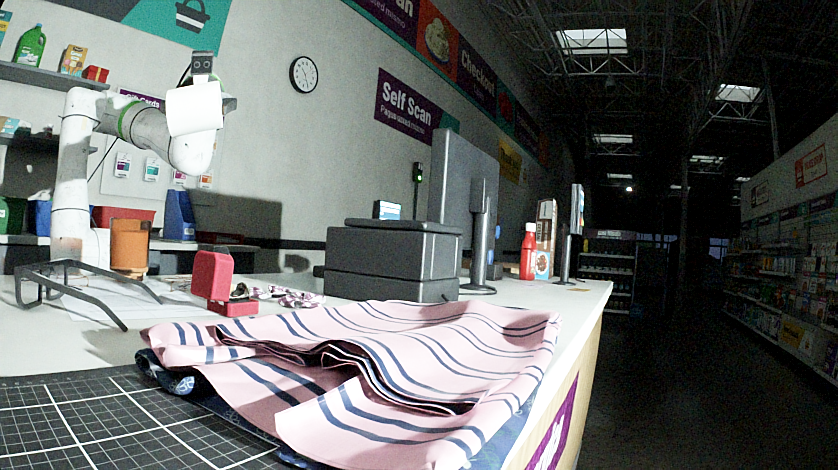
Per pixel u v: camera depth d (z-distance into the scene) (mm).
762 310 4326
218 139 2651
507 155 8438
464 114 6407
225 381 208
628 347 4274
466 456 162
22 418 116
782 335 3366
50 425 124
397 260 646
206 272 437
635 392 2766
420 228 631
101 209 1600
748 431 1778
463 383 252
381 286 657
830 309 2303
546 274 1474
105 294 451
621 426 2166
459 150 930
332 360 245
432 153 890
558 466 835
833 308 2280
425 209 5452
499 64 7865
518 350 342
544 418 521
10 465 81
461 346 323
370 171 4339
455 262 733
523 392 247
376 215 4238
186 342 260
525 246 1393
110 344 271
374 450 167
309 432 177
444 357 291
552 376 343
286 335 330
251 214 3009
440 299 686
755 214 5738
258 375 230
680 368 3320
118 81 1906
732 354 3661
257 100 2944
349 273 690
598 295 1001
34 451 99
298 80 3264
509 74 8468
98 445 127
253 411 194
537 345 341
